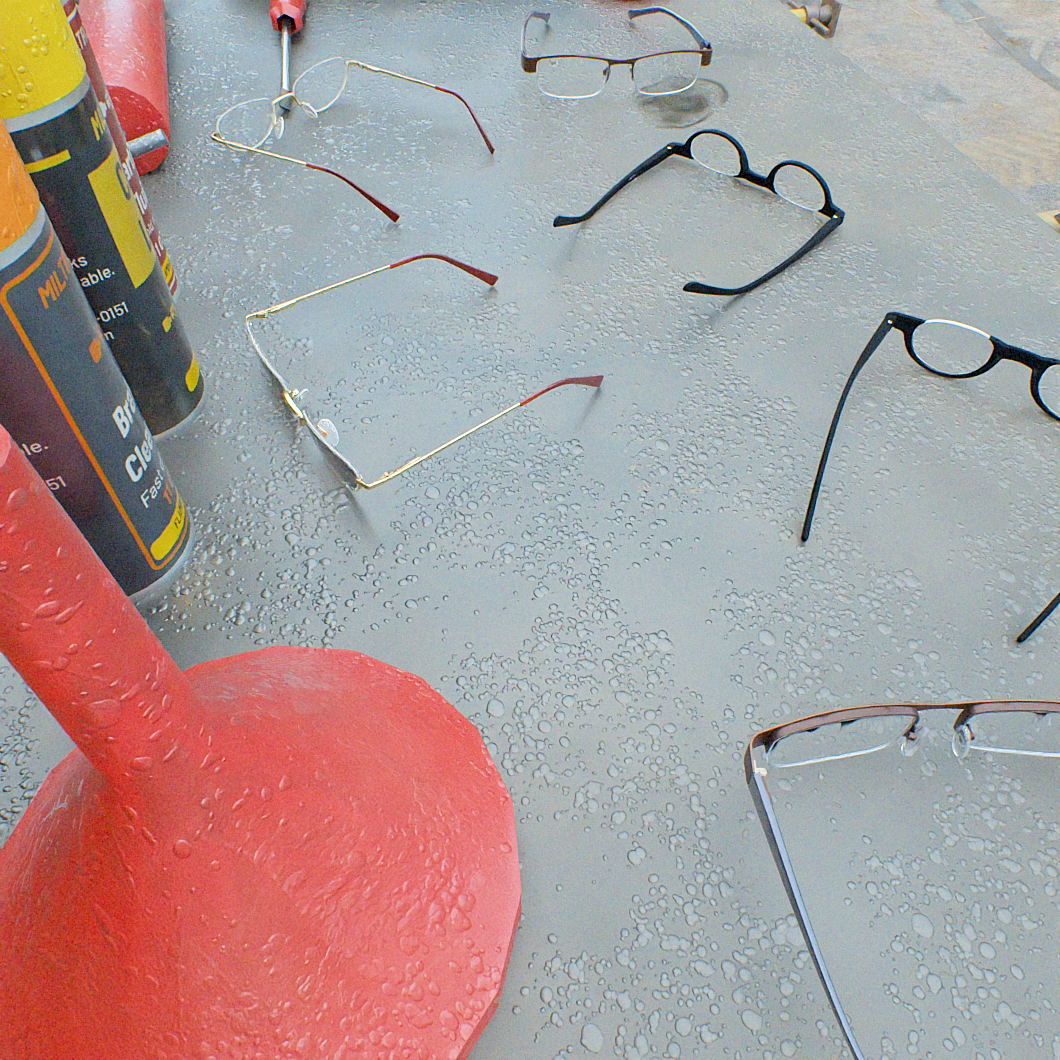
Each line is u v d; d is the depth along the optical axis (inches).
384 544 14.23
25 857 8.95
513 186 21.40
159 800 7.09
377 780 8.90
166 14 27.92
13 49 10.67
